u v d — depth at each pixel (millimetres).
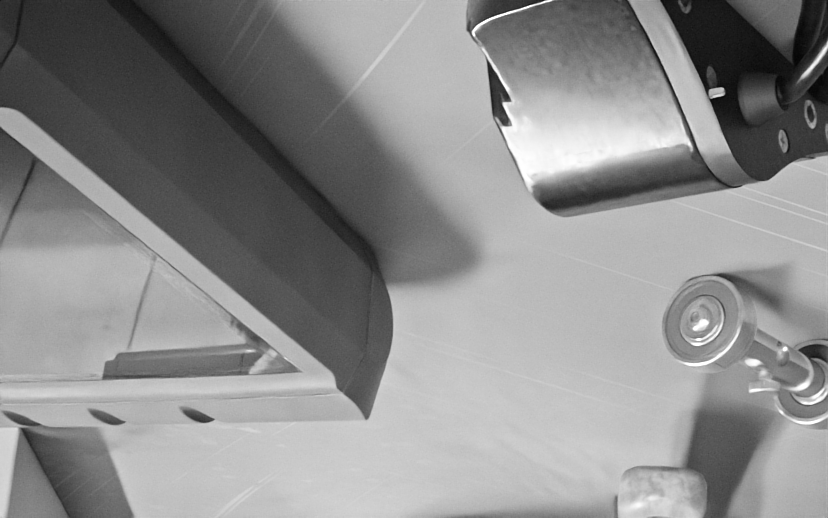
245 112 398
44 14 316
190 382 452
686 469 525
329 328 429
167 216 360
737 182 342
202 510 743
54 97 320
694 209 429
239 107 396
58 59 319
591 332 513
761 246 447
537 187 353
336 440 633
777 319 494
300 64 375
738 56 341
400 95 385
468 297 494
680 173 340
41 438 657
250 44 368
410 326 519
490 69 349
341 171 423
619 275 472
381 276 462
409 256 469
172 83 359
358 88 383
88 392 463
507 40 334
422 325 518
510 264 470
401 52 367
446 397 579
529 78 339
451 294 493
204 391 454
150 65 351
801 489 651
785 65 358
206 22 361
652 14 321
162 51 358
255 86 386
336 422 613
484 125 396
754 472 635
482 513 716
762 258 454
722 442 604
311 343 425
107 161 339
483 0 334
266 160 399
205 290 391
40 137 324
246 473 683
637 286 478
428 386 570
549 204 356
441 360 545
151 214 356
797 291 474
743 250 451
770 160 347
